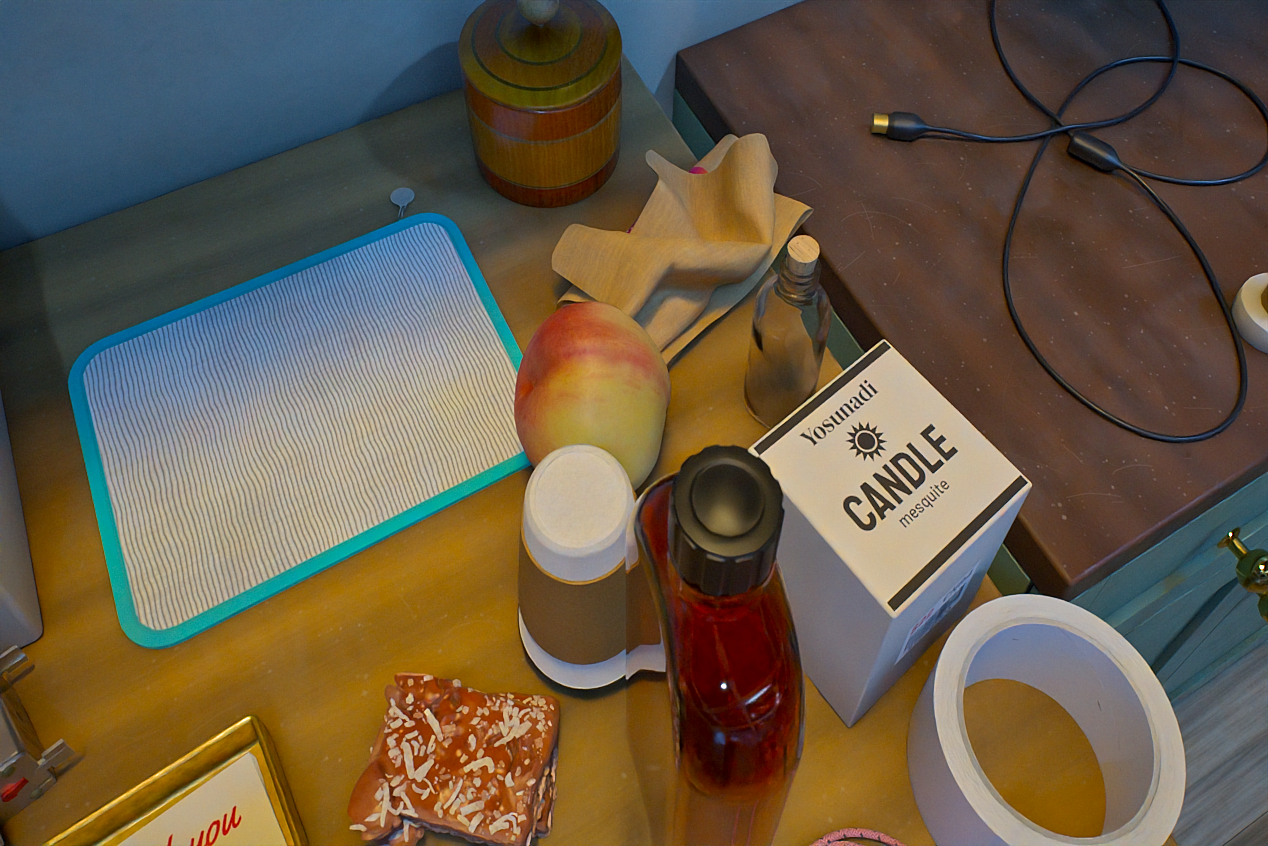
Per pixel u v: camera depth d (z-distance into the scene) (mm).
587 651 424
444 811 409
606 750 447
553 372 466
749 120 727
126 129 590
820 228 673
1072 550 551
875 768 446
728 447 272
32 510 502
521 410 480
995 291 647
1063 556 549
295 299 573
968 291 647
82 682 458
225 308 569
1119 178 703
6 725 418
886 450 416
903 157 710
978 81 754
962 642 424
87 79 561
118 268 585
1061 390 607
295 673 462
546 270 593
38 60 543
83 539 495
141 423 527
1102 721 442
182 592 479
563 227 612
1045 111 731
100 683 458
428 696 432
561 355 464
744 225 572
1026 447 585
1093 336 630
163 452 519
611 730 451
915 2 802
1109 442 589
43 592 480
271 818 423
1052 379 612
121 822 422
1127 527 560
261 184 623
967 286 649
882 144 717
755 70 756
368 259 590
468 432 529
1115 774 435
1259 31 789
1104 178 703
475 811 409
